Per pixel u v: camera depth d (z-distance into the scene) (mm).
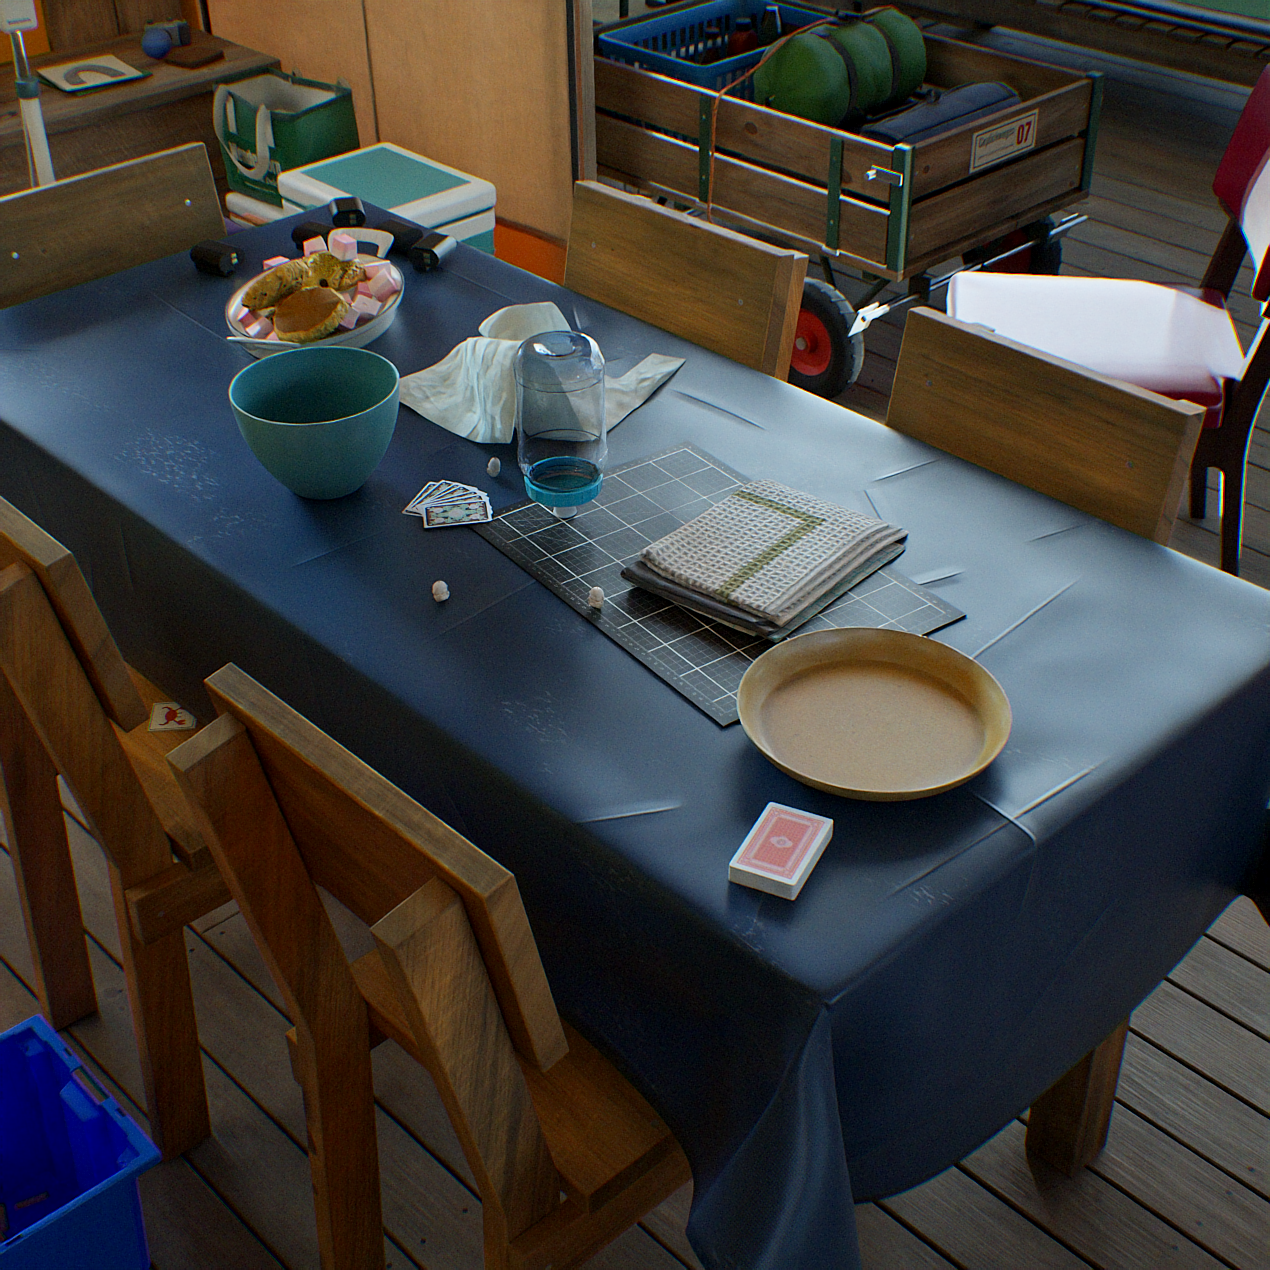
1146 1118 2239
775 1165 1388
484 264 2521
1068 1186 2154
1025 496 1965
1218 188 3065
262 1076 2323
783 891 1450
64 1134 2155
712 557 1839
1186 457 1939
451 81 4072
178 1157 2218
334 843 1542
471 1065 1449
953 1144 1653
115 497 2006
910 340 2145
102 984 2464
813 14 4228
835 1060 1452
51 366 2288
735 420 2130
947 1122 1608
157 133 4236
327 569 1877
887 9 3968
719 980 1460
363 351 2023
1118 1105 2255
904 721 1631
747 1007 1450
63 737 1844
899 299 3659
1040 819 1524
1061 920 1586
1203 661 1707
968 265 4060
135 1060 2350
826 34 3834
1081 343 2958
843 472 2023
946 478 2003
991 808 1539
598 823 1531
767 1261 1380
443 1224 2129
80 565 2153
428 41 4061
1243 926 2510
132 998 2087
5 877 2647
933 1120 1585
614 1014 1613
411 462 2063
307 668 1797
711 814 1542
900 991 1415
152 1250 2107
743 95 4035
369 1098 1851
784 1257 1382
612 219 2471
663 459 2051
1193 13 4815
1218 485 3509
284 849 1619
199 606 1937
